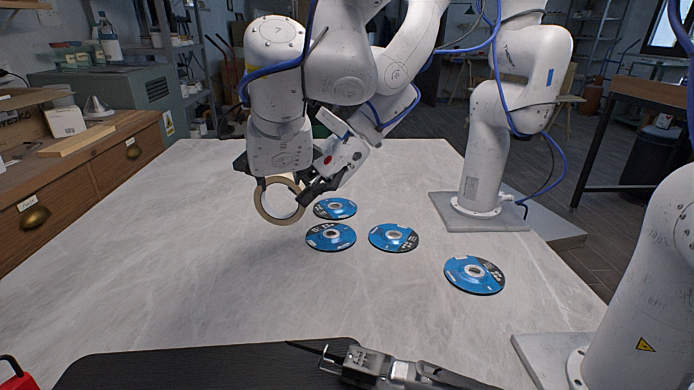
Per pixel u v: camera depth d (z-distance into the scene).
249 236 0.779
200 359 0.492
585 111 5.561
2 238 0.859
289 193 0.977
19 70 1.526
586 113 5.573
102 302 0.590
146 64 1.886
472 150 0.803
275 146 0.499
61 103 1.616
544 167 3.535
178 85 2.139
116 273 0.658
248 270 0.673
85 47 1.939
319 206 0.899
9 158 1.043
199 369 0.478
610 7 5.634
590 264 2.105
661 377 0.371
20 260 0.908
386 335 0.540
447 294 0.624
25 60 1.557
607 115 2.303
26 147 1.120
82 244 0.739
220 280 0.646
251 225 0.821
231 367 0.482
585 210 2.724
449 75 6.418
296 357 0.498
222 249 0.733
